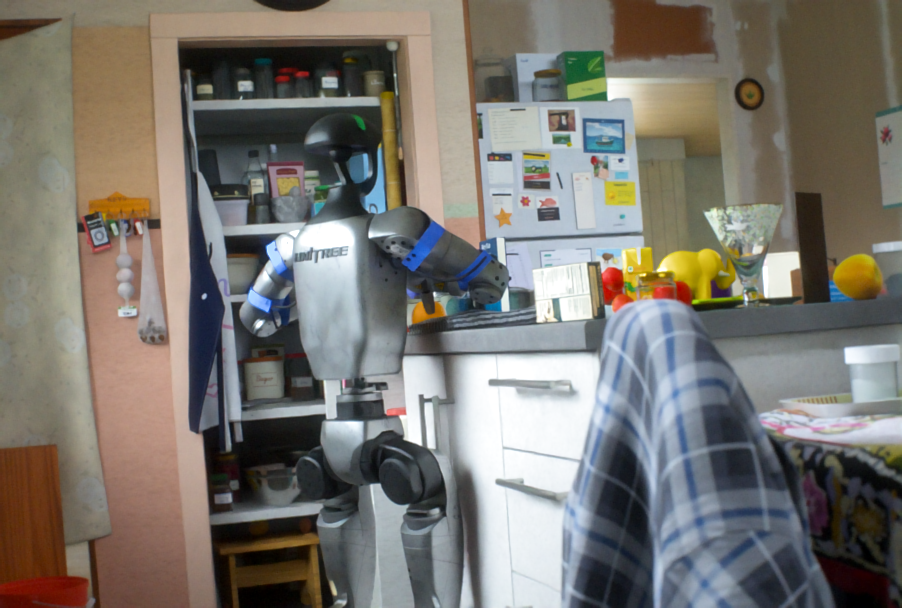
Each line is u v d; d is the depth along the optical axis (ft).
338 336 7.670
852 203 17.969
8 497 12.498
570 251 15.970
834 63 18.127
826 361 6.213
